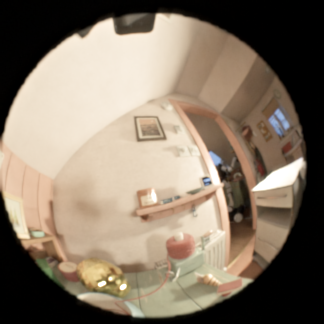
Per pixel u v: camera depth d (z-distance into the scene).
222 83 0.753
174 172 0.525
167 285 0.082
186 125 0.735
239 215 1.023
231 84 0.653
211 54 0.355
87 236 0.280
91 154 0.473
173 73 0.693
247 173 0.808
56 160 0.326
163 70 0.552
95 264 0.087
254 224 0.508
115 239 0.315
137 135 0.568
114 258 0.258
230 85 0.682
